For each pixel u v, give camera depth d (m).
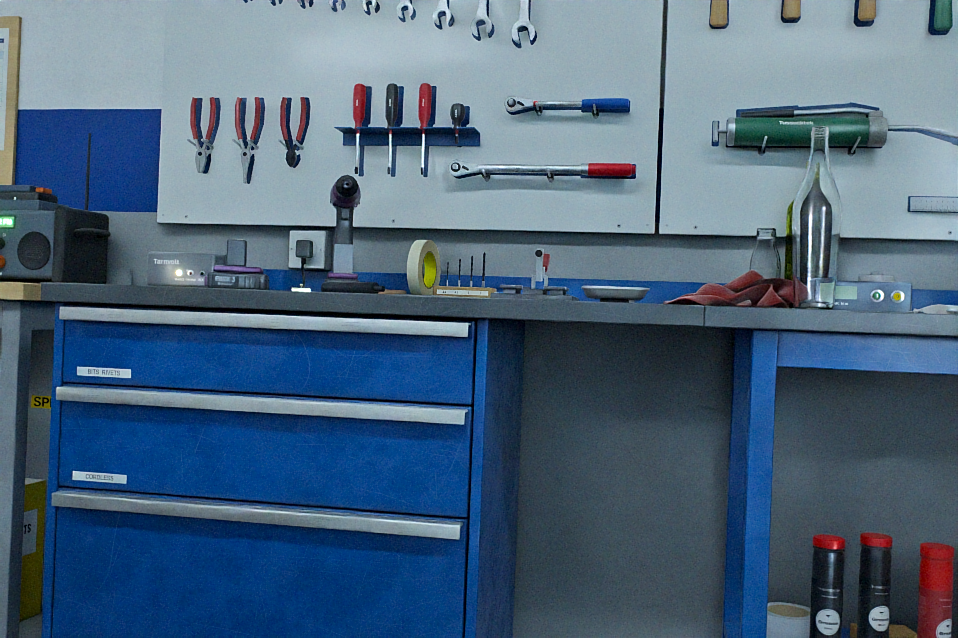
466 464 1.644
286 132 2.159
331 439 1.689
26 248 2.104
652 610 2.049
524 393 2.105
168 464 1.746
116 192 2.292
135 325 1.761
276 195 2.183
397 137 2.128
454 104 2.060
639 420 2.058
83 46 2.313
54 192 2.322
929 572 1.647
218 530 1.726
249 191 2.195
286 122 2.181
